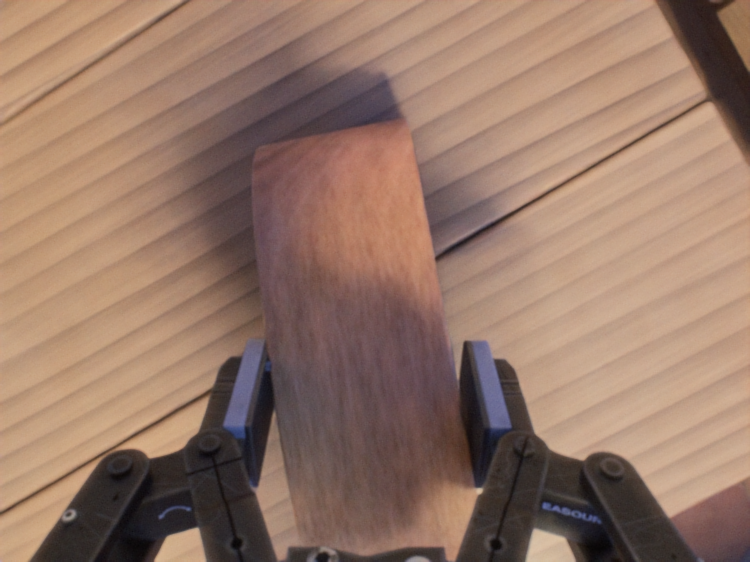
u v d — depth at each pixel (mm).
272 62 258
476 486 155
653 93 249
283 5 256
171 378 271
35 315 272
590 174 253
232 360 171
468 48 253
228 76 259
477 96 254
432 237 259
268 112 260
